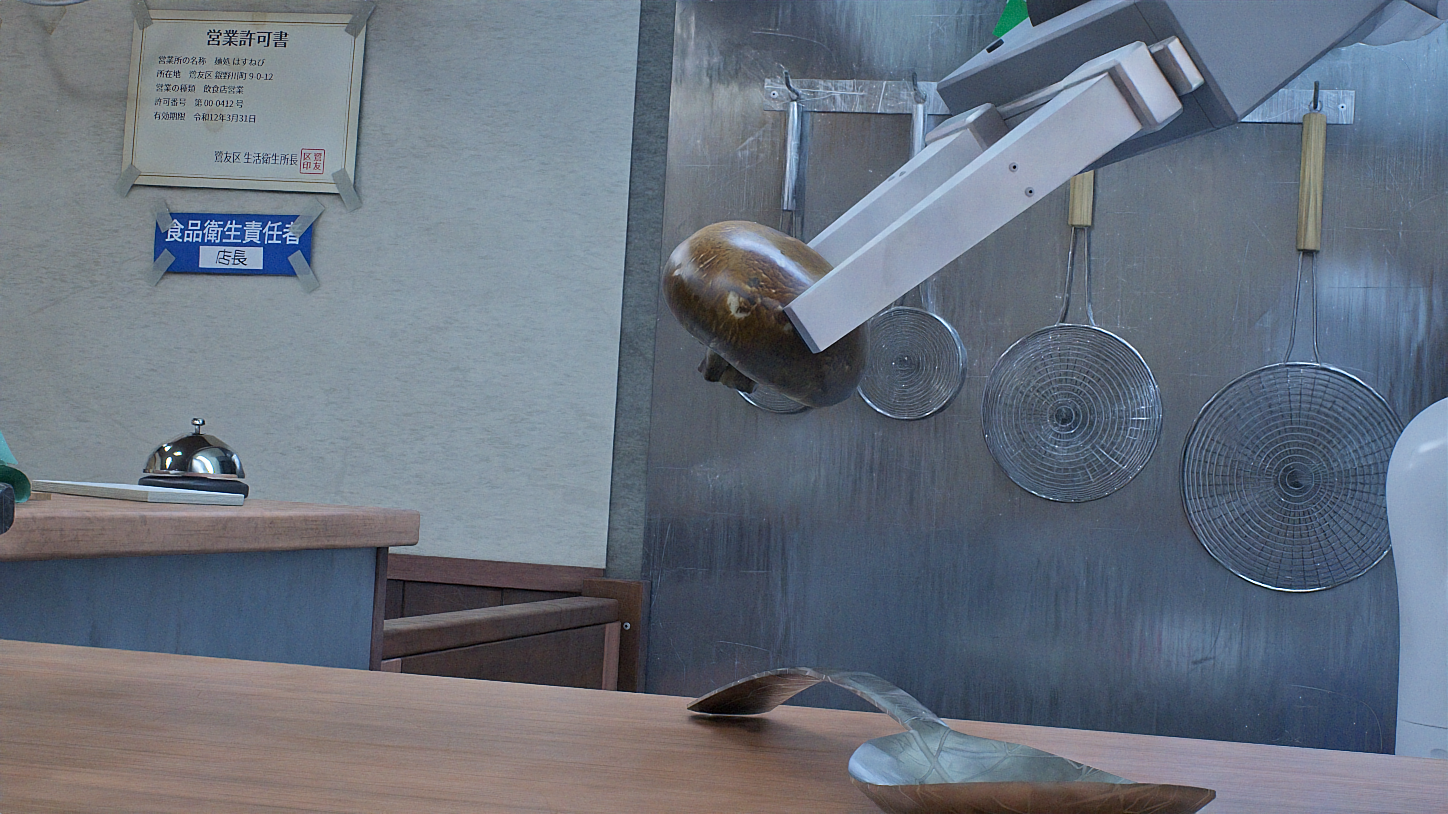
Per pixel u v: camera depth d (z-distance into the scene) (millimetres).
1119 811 247
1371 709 2475
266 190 2792
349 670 456
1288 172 2521
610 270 2690
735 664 2634
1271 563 2479
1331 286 2505
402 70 2760
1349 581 2482
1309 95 2516
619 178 2692
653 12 2696
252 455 2780
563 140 2710
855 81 2631
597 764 335
